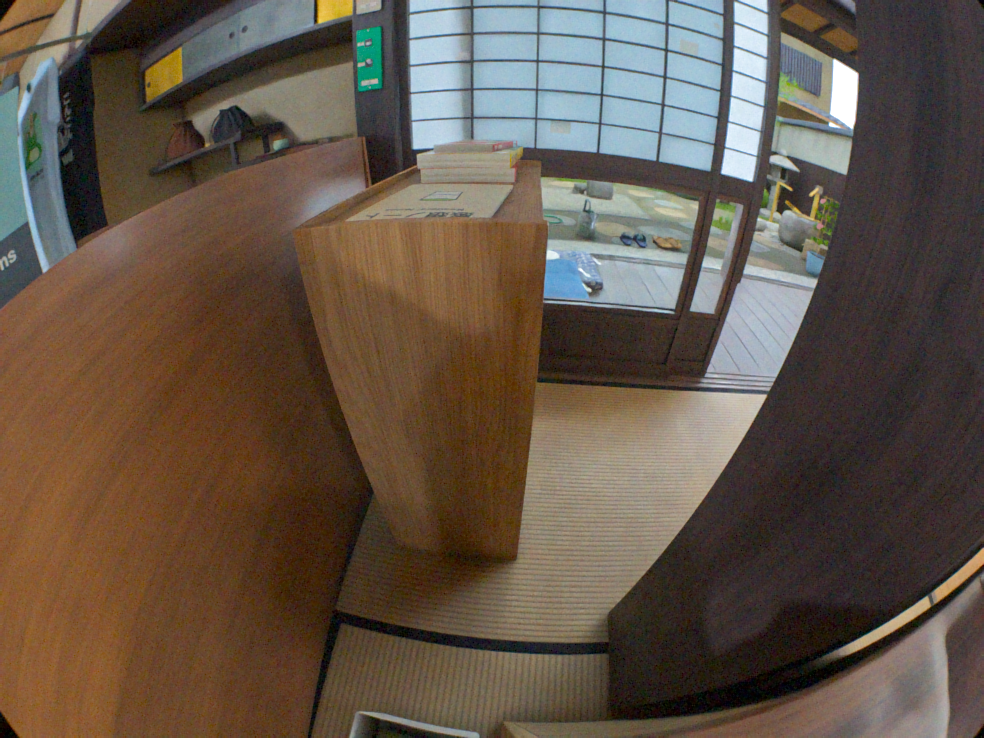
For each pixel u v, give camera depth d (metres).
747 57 0.681
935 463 0.096
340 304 0.443
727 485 0.349
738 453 0.337
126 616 0.185
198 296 0.365
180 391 0.340
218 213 0.379
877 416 0.153
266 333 0.530
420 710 0.531
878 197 0.138
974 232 0.061
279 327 0.568
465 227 0.372
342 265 0.409
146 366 0.283
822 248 2.737
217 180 0.361
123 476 0.238
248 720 0.303
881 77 0.091
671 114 0.836
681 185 0.943
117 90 0.887
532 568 0.818
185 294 0.341
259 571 0.462
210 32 0.949
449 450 0.591
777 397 0.278
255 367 0.503
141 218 0.249
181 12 0.782
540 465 1.076
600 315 1.248
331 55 1.413
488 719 0.522
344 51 1.403
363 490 0.968
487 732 0.497
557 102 0.867
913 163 0.096
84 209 0.586
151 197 1.504
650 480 1.018
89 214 0.607
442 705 0.544
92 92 0.383
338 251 0.398
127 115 1.060
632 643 0.520
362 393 0.534
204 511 0.364
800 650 0.161
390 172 0.982
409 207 0.455
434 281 0.413
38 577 0.091
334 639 0.641
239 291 0.451
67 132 0.415
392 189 0.618
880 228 0.142
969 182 0.054
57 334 0.159
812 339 0.230
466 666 0.621
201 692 0.244
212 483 0.388
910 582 0.088
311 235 0.387
